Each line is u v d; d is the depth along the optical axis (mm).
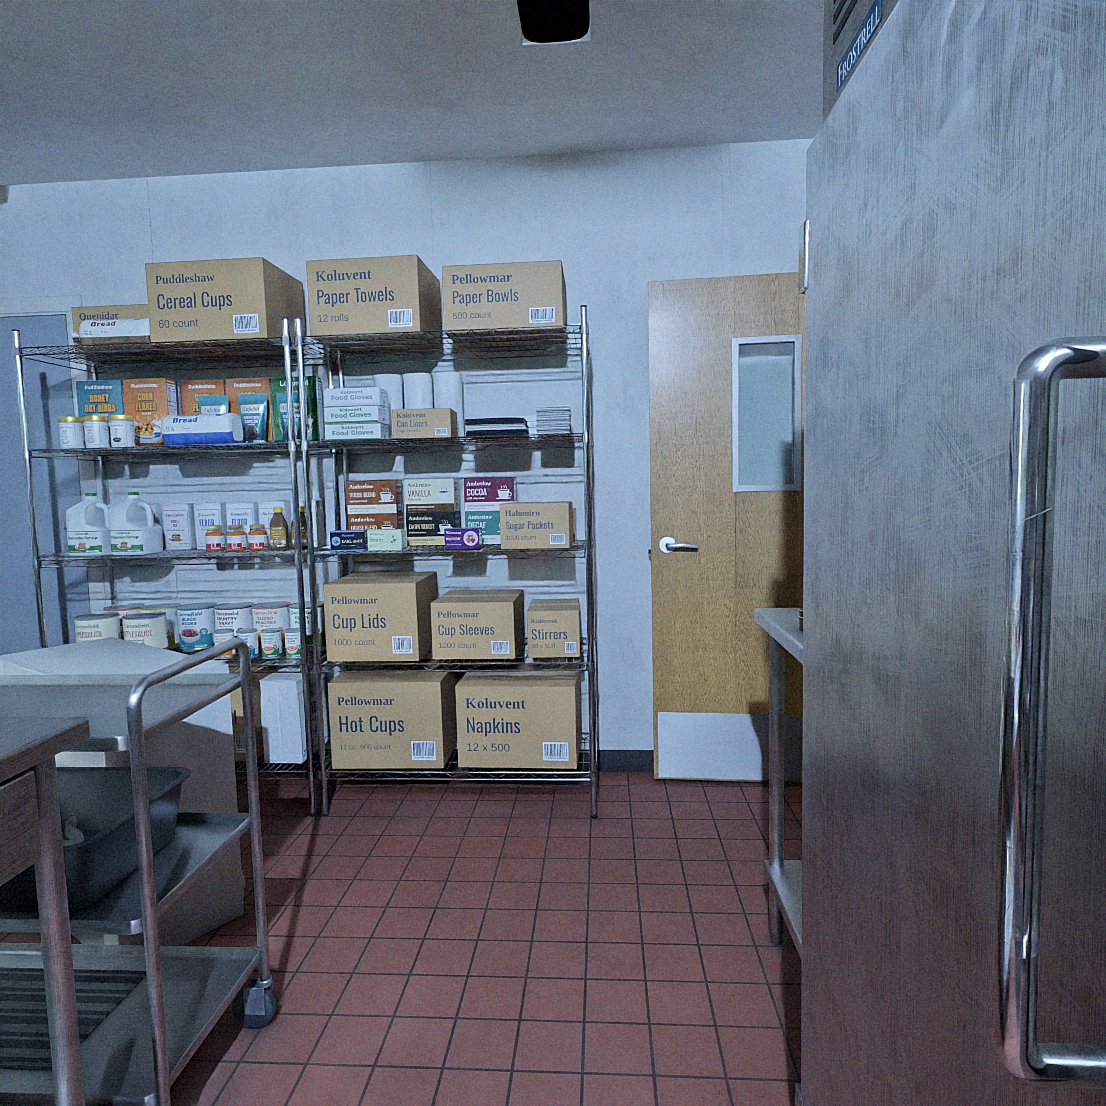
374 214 3121
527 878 2392
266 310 2777
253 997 1737
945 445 605
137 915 1366
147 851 1299
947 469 603
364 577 3022
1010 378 508
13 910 1379
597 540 3179
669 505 3019
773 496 2958
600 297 3085
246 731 1686
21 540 3370
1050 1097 479
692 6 2122
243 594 3317
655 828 2713
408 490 3055
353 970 1960
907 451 681
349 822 2826
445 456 3194
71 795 1710
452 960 1990
